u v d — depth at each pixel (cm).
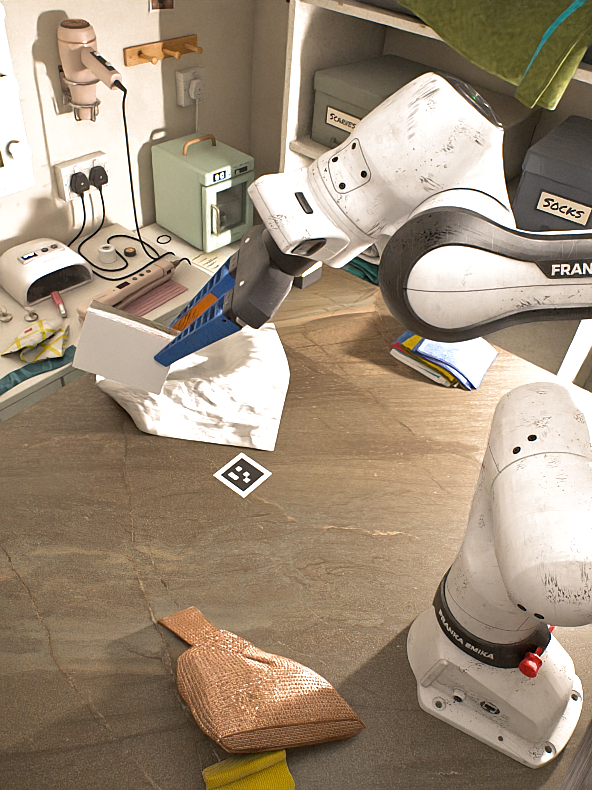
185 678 70.0
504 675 71.5
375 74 152.0
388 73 153.4
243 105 207.6
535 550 51.5
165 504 97.1
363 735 74.9
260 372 115.4
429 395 119.7
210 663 70.1
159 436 107.1
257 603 86.3
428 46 162.5
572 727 76.1
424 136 48.9
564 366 138.7
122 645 80.6
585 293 44.7
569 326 167.8
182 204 184.6
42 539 91.0
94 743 72.0
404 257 45.9
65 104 159.2
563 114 149.5
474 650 70.7
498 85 156.0
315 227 52.4
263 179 51.5
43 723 73.1
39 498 96.1
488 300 45.3
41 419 107.9
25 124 154.1
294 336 129.7
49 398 111.7
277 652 81.5
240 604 86.0
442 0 119.7
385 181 51.2
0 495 95.9
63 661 78.5
